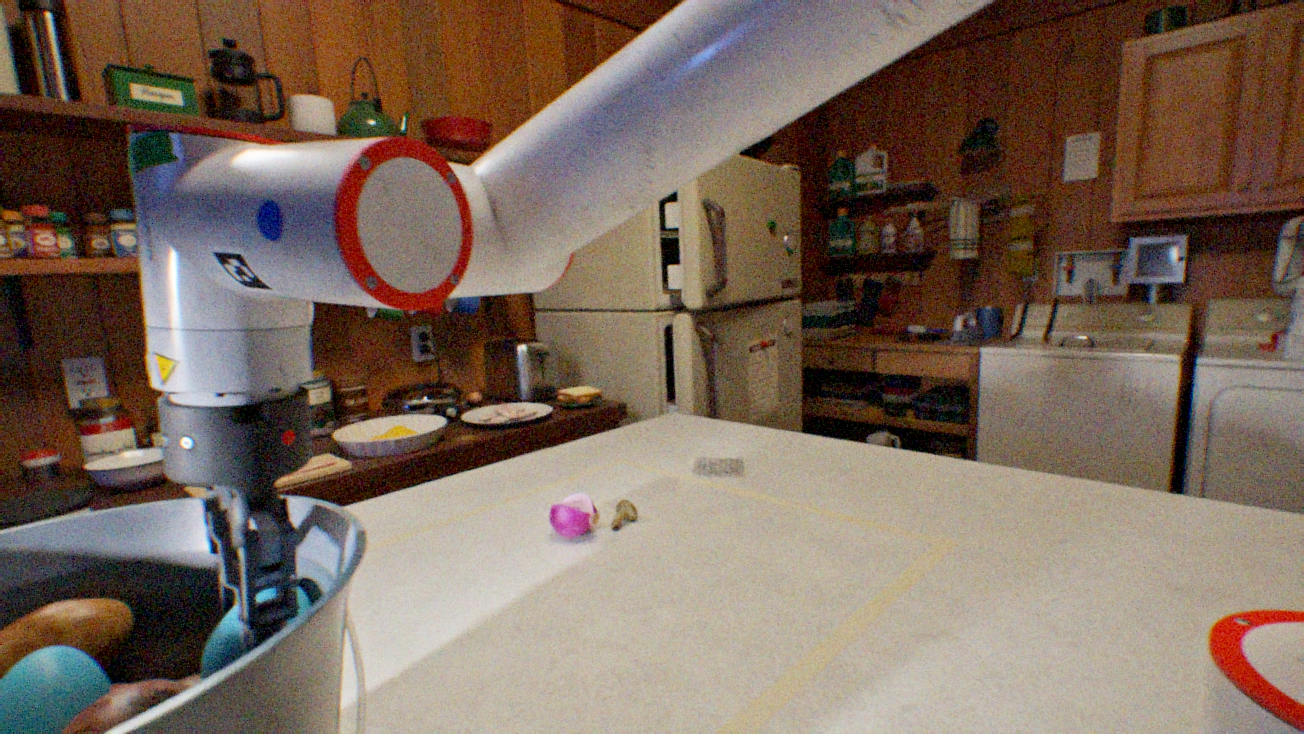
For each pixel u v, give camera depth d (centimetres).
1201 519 88.2
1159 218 262.3
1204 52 244.3
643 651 63.2
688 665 60.6
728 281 184.1
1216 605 66.6
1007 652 60.3
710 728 52.1
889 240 360.0
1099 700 53.2
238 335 32.6
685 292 173.5
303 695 30.2
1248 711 24.3
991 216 331.2
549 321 218.6
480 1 210.3
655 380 186.5
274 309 33.8
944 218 349.3
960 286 348.8
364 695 42.2
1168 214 260.1
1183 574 73.4
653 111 29.4
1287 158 233.2
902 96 355.1
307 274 27.6
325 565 41.0
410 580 80.8
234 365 32.7
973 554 80.8
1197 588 70.2
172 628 44.2
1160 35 253.5
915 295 366.9
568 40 238.4
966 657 59.8
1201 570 74.1
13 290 134.5
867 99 369.1
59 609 38.9
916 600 70.4
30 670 33.9
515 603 73.8
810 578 76.5
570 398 180.6
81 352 143.8
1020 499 98.6
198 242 29.8
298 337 35.6
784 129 350.1
